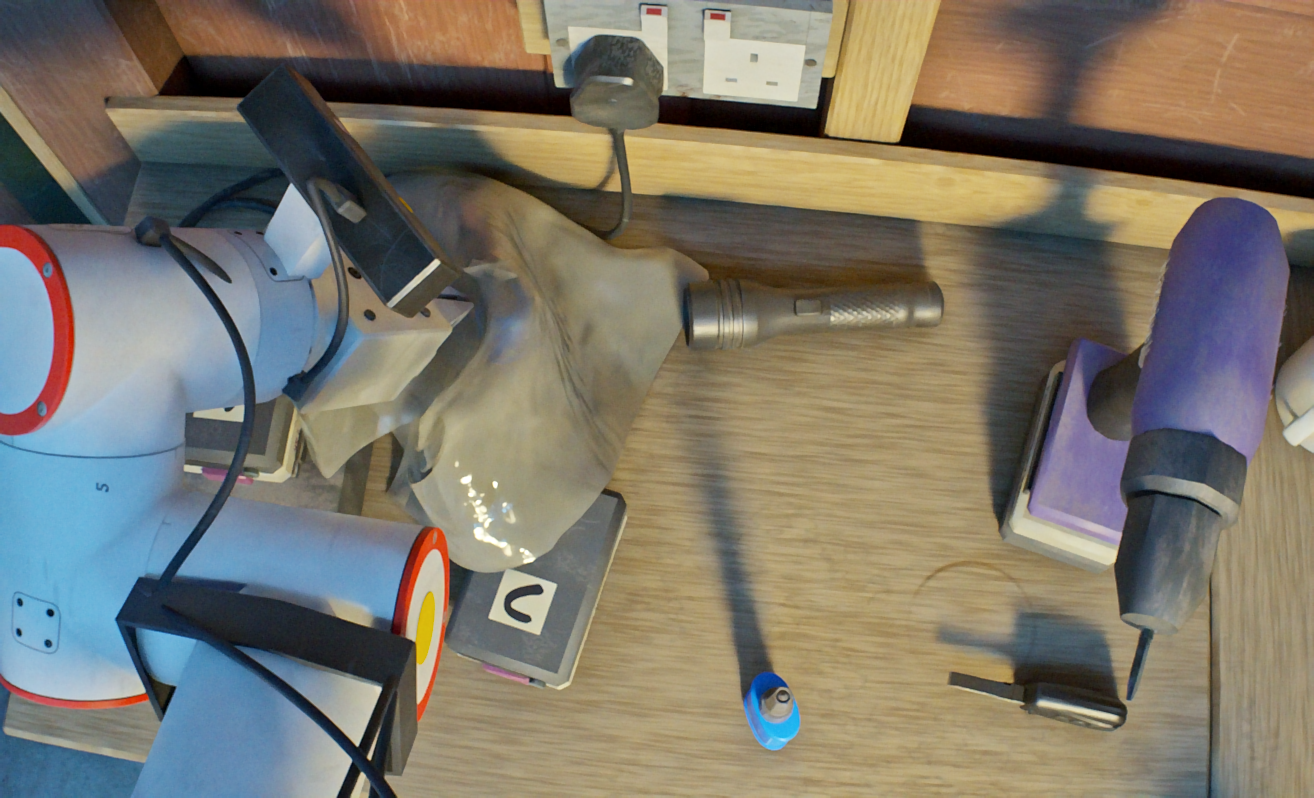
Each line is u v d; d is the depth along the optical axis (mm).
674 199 843
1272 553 753
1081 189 773
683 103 838
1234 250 535
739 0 608
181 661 446
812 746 715
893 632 739
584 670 732
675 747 716
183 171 855
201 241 492
